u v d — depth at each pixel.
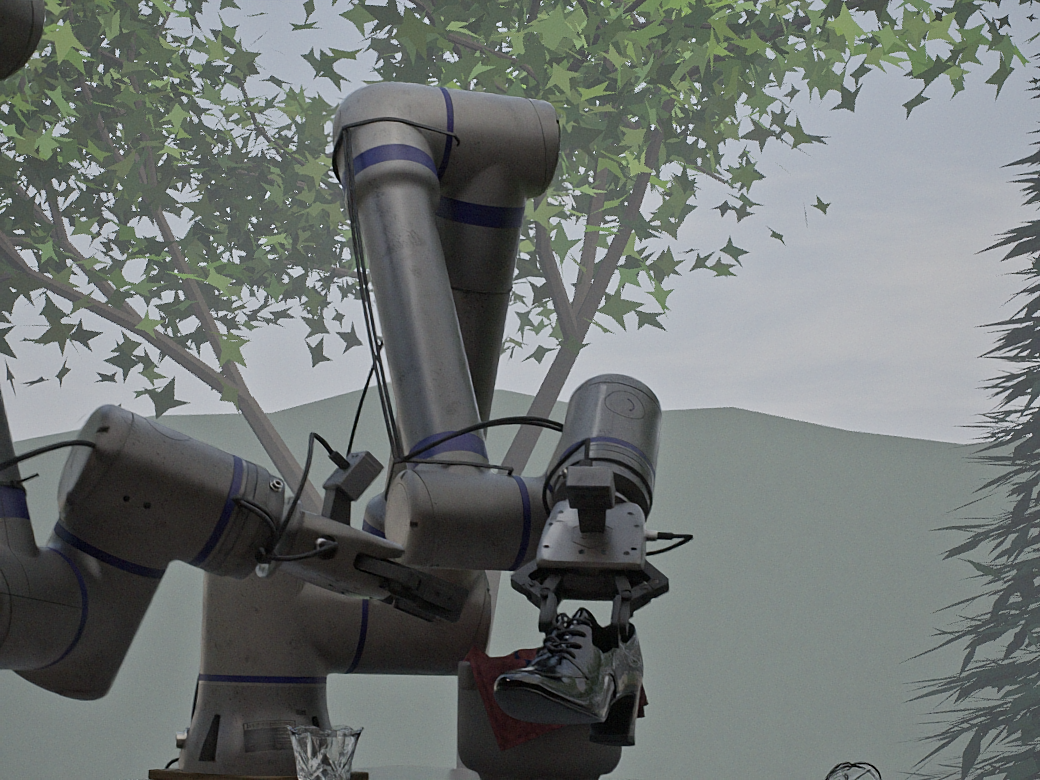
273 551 1.801
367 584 1.832
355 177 2.475
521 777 2.514
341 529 1.829
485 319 2.629
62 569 1.715
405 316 2.346
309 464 1.825
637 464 2.114
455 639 2.716
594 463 2.100
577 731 2.502
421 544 2.168
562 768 2.497
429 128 2.523
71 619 1.710
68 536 1.771
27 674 1.766
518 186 2.601
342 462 1.871
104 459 1.746
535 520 2.208
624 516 2.062
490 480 2.215
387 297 2.376
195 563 1.810
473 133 2.555
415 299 2.357
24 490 1.713
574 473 2.011
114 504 1.757
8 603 1.628
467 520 2.179
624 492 2.103
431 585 1.871
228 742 2.594
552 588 2.003
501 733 2.477
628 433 2.142
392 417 2.231
